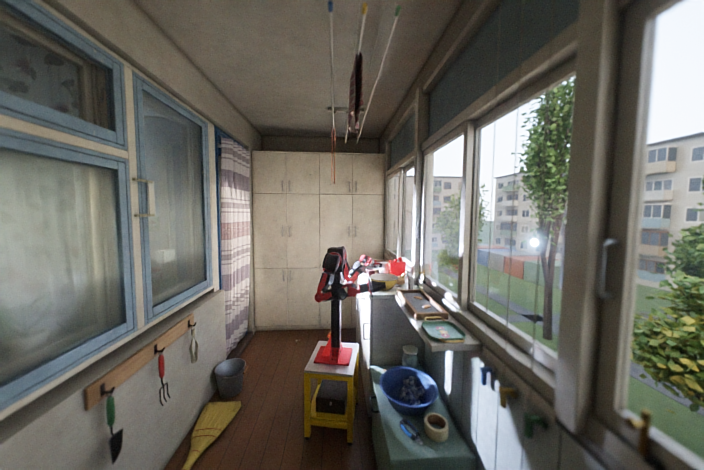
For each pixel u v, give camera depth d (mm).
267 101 2251
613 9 525
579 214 577
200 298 1938
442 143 1413
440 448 1038
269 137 3247
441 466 1010
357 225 2987
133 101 1247
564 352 613
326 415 1600
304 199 2924
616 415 537
